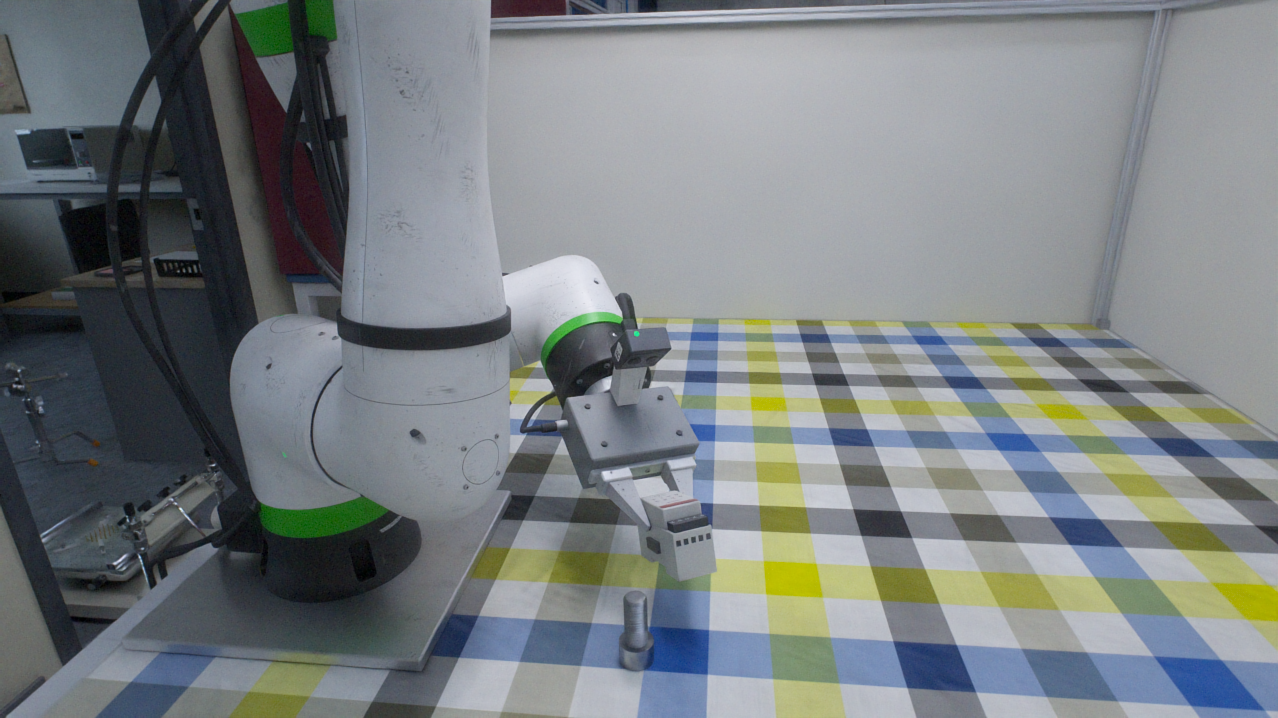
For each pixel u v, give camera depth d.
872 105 1.358
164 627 0.648
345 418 0.538
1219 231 1.108
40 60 4.429
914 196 1.407
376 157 0.474
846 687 0.586
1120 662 0.604
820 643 0.633
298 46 0.511
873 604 0.679
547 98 1.419
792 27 1.326
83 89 4.461
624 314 0.671
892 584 0.706
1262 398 1.012
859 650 0.624
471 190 0.500
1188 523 0.791
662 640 0.640
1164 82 1.254
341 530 0.670
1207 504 0.826
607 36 1.367
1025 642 0.628
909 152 1.380
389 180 0.475
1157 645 0.621
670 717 0.561
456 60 0.468
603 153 1.445
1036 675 0.593
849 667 0.606
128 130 0.532
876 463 0.933
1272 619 0.647
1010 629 0.644
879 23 1.308
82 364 3.894
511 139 1.455
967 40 1.302
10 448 2.953
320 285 2.400
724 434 1.021
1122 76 1.294
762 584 0.710
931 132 1.363
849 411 1.085
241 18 0.578
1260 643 0.620
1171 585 0.695
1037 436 0.995
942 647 0.625
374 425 0.513
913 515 0.819
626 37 1.364
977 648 0.623
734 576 0.723
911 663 0.608
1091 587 0.695
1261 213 1.021
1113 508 0.823
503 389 0.552
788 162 1.411
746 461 0.946
